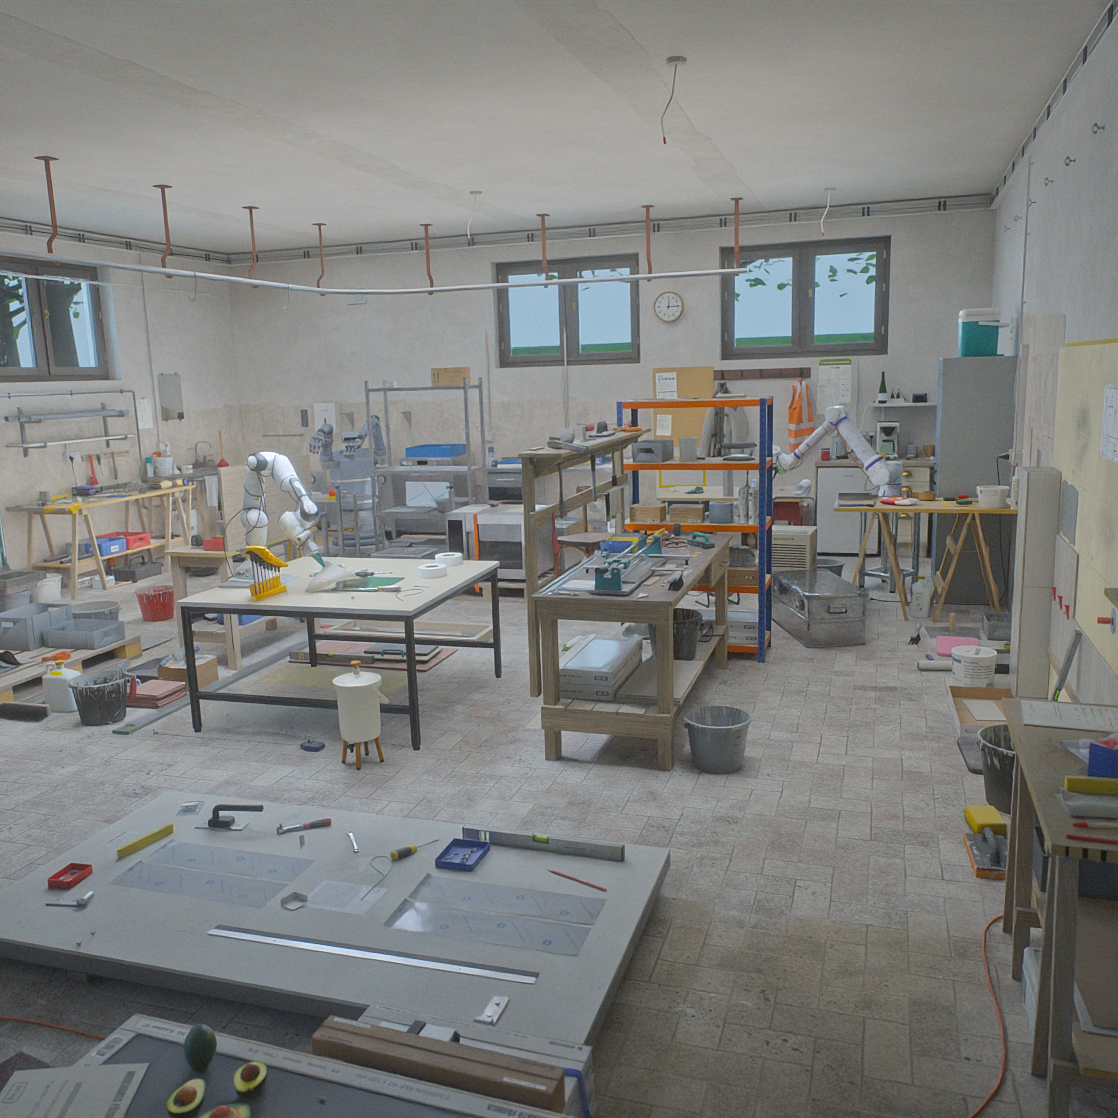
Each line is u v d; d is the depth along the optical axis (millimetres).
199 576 9470
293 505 6847
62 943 3033
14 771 4775
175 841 3677
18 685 6163
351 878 3365
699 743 4465
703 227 9784
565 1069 2363
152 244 10252
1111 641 3896
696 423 10163
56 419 9200
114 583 9204
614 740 4925
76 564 8610
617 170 7412
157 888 3341
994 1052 2623
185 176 7128
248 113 5504
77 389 9431
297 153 6521
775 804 4148
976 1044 2656
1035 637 5276
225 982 2827
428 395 11037
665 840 3863
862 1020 2768
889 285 9521
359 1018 2579
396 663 6315
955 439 7275
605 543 5384
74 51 4399
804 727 5018
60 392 9238
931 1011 2797
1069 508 4823
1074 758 2597
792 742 4823
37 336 9135
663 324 10099
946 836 3821
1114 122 4255
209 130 5856
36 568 8781
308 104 5373
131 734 5231
